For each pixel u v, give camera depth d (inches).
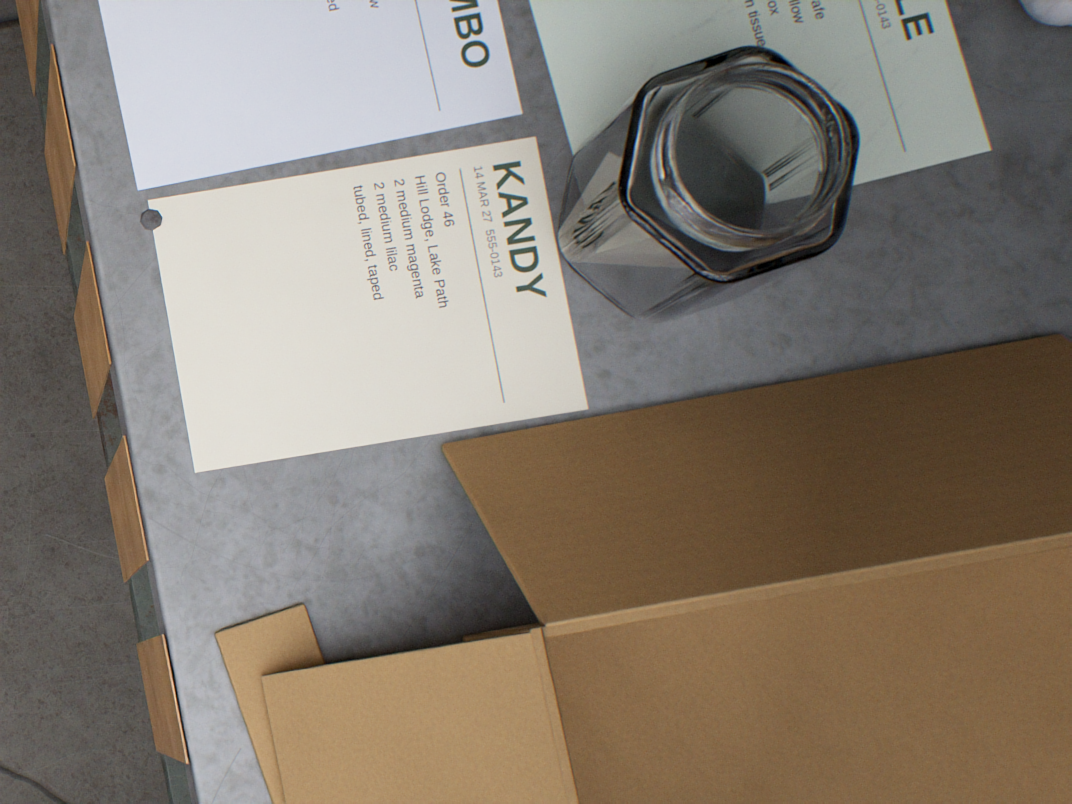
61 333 64.67
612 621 26.27
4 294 64.80
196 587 30.04
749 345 30.49
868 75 30.94
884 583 29.96
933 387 29.56
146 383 30.37
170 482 30.21
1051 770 29.68
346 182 30.71
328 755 28.70
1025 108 30.91
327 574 30.07
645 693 29.75
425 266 30.58
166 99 30.84
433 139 30.81
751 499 27.89
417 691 27.47
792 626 29.88
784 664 29.82
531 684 26.12
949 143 30.83
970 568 29.99
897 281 30.61
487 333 30.47
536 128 30.84
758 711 29.74
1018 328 30.54
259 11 31.00
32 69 36.35
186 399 30.33
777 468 28.41
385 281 30.55
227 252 30.58
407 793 27.71
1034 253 30.67
